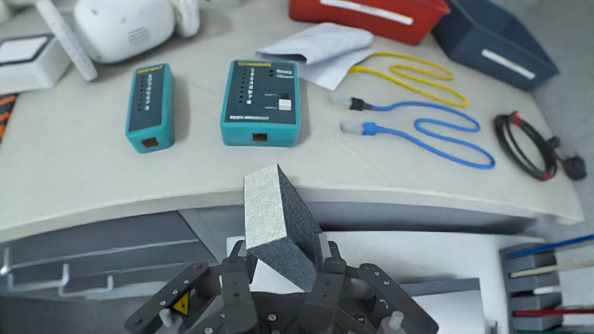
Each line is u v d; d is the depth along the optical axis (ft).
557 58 0.747
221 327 0.309
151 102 0.486
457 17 0.642
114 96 0.549
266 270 0.925
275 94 0.547
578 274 1.055
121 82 0.555
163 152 0.571
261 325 0.311
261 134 0.595
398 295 0.372
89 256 1.032
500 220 1.109
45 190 0.497
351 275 0.440
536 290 1.196
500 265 1.143
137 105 0.479
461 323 0.871
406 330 0.336
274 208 0.470
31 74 0.417
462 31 0.664
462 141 0.742
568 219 0.920
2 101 0.446
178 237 1.019
